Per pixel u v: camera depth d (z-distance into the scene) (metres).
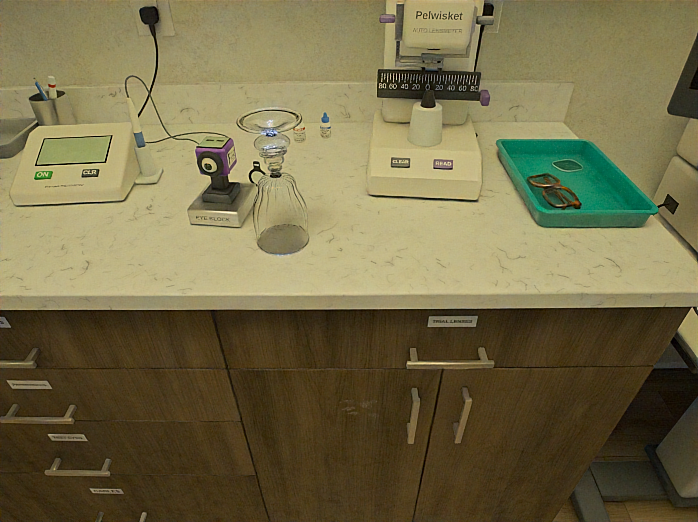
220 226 0.719
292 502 1.014
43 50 0.970
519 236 0.692
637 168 1.143
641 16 0.927
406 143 0.781
